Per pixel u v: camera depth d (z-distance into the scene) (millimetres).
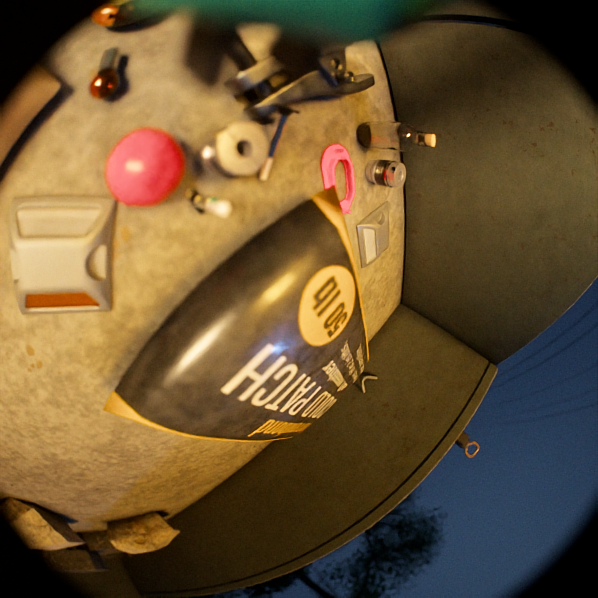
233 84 88
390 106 204
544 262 178
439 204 302
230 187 161
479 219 252
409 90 165
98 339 138
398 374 567
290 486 493
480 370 460
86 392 142
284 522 425
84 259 93
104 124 63
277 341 185
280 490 493
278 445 580
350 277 220
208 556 371
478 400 419
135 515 321
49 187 56
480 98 101
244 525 442
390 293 564
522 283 243
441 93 136
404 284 595
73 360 122
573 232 102
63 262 81
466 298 409
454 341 540
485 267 306
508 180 160
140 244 135
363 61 134
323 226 176
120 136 77
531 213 157
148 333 177
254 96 119
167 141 81
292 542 376
